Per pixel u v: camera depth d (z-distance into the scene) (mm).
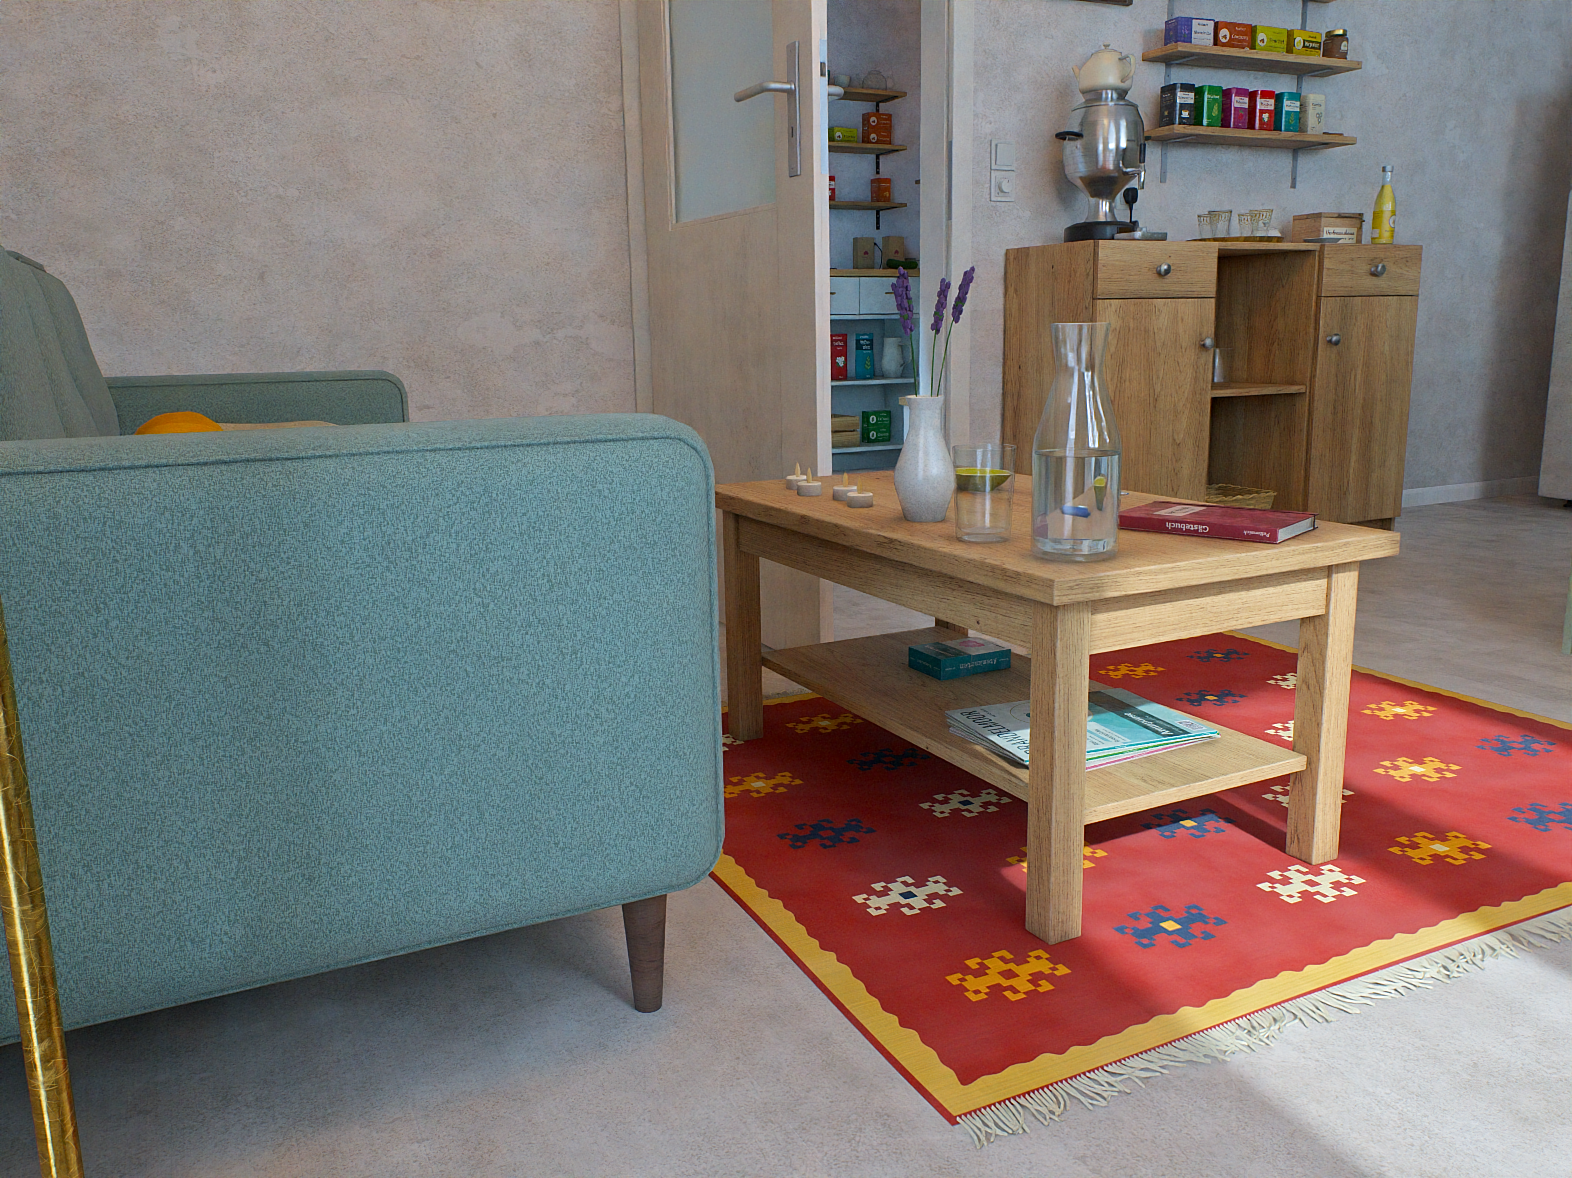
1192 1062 1168
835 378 5939
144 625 954
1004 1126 1074
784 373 2465
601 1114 1105
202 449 973
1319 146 3913
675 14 2810
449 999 1299
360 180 2794
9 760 718
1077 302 3307
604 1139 1071
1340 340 3608
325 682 1021
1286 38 3743
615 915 1477
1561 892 1487
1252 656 2534
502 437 1071
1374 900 1472
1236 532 1449
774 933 1418
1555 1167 1019
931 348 3604
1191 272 3361
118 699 956
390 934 1083
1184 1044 1192
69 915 964
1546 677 2376
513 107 2913
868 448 5908
